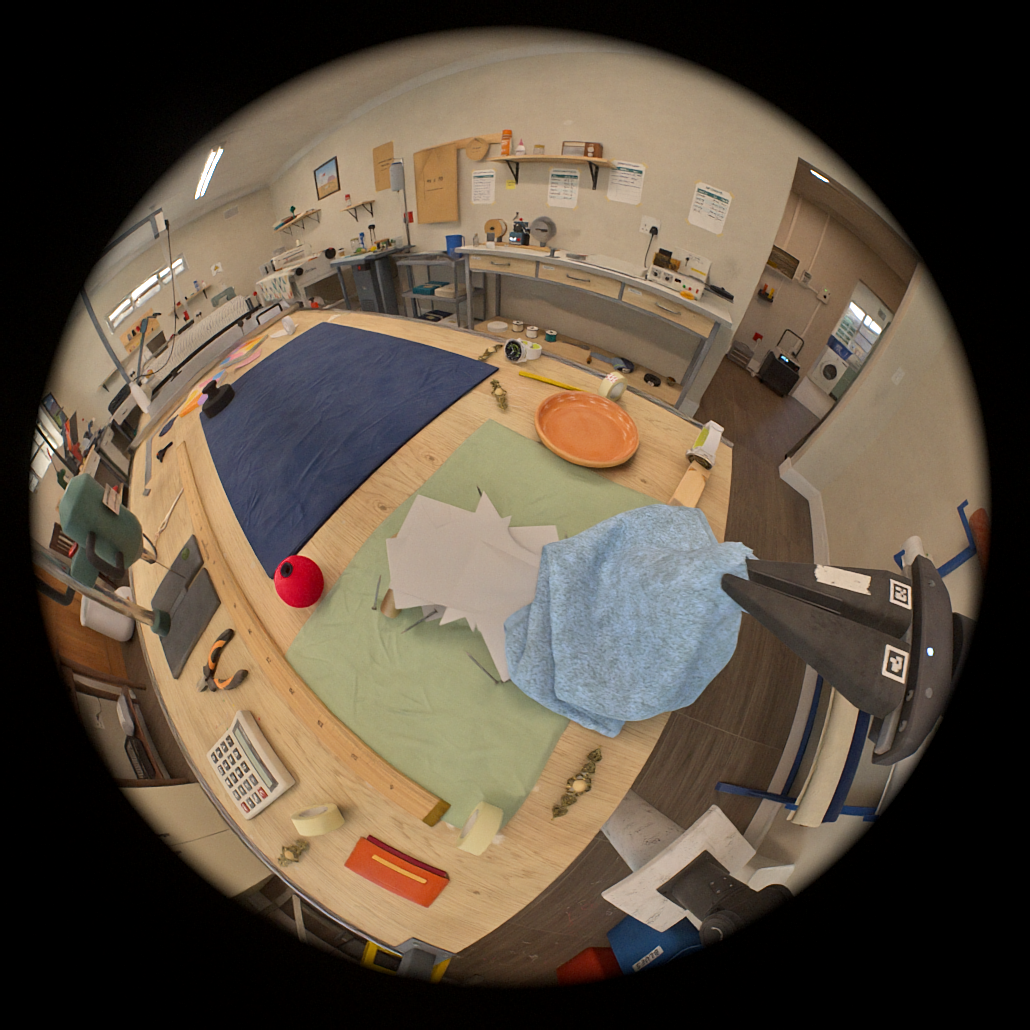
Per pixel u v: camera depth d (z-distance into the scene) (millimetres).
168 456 397
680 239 967
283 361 560
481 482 365
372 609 270
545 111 533
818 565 104
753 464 1649
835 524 1120
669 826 192
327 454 377
